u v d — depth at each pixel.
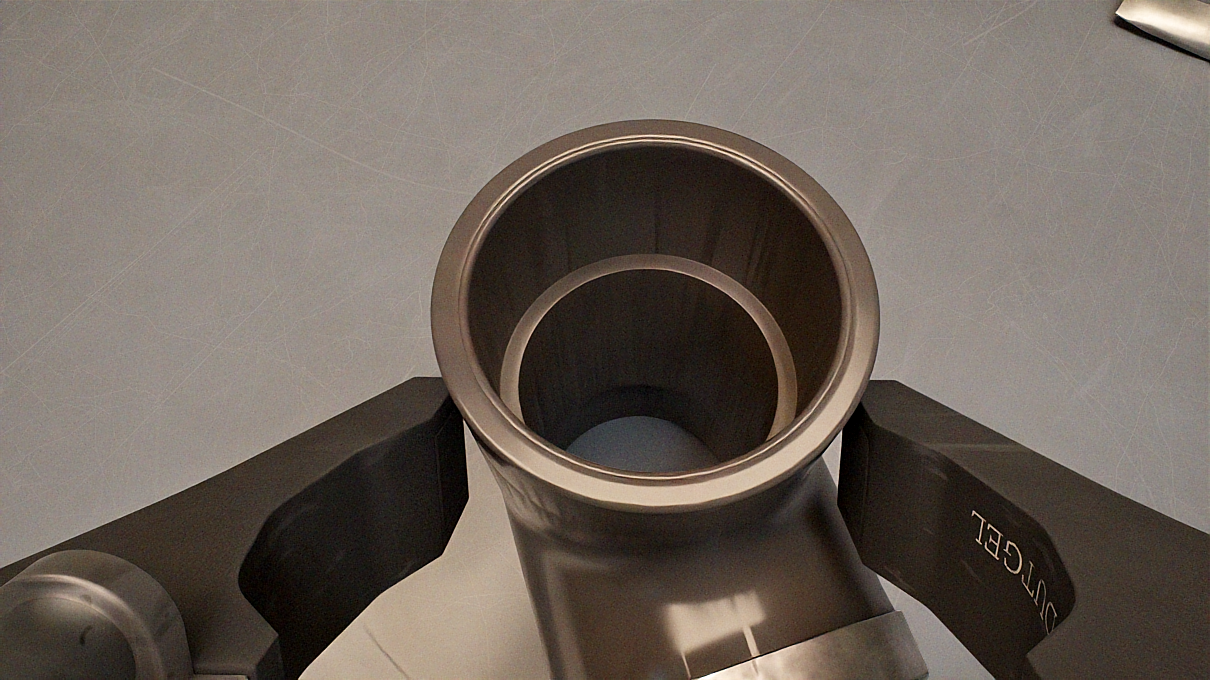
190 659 0.073
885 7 0.364
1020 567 0.098
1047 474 0.107
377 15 0.367
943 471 0.113
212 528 0.096
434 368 0.286
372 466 0.120
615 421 0.276
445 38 0.360
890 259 0.304
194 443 0.275
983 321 0.292
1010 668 0.102
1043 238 0.307
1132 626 0.077
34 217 0.318
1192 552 0.089
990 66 0.347
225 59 0.356
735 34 0.358
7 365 0.289
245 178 0.326
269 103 0.344
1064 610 0.085
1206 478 0.265
